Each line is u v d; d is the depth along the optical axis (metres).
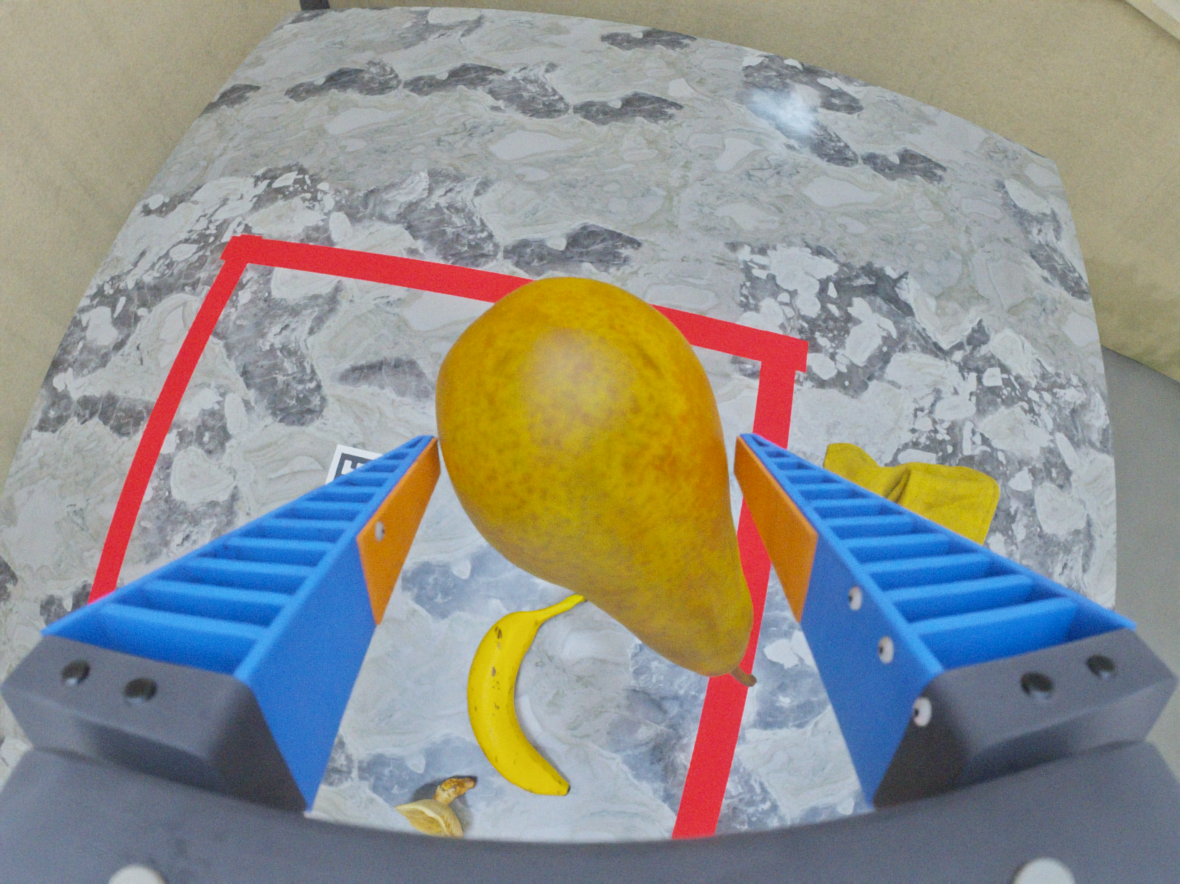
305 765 0.068
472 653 0.473
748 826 0.427
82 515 0.496
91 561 0.480
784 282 0.598
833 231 0.624
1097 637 0.058
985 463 0.537
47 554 0.478
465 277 0.590
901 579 0.083
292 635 0.070
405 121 0.671
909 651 0.064
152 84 0.692
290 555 0.090
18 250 0.545
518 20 0.750
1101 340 1.470
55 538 0.485
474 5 1.054
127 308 0.580
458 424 0.131
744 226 0.621
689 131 0.669
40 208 0.563
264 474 0.518
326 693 0.079
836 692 0.084
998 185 0.674
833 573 0.089
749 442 0.144
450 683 0.464
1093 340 0.596
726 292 0.591
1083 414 0.560
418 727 0.451
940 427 0.549
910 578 0.083
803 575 0.100
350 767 0.435
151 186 0.647
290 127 0.673
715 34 1.024
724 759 0.447
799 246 0.615
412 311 0.577
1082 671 0.053
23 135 0.484
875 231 0.628
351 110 0.681
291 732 0.066
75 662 0.053
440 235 0.609
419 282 0.588
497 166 0.643
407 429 0.536
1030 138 0.978
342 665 0.086
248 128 0.677
